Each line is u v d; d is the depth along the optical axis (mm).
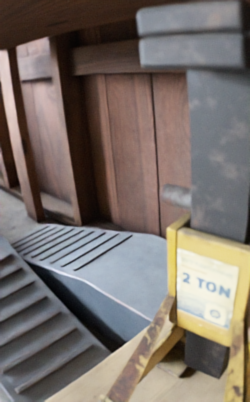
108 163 1096
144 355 201
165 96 823
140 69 786
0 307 706
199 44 100
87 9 463
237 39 91
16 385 554
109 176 1117
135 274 708
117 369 362
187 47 103
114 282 689
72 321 705
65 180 1340
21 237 1190
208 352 194
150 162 949
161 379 342
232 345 159
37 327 679
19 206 1491
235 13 87
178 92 788
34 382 563
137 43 759
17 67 1084
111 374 356
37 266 877
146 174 979
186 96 776
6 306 712
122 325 661
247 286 145
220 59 98
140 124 922
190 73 133
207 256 154
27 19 470
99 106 1024
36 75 1141
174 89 793
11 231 1278
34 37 822
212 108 133
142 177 997
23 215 1401
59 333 674
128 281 688
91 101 1043
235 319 157
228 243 146
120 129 990
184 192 175
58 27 671
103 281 695
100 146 1094
